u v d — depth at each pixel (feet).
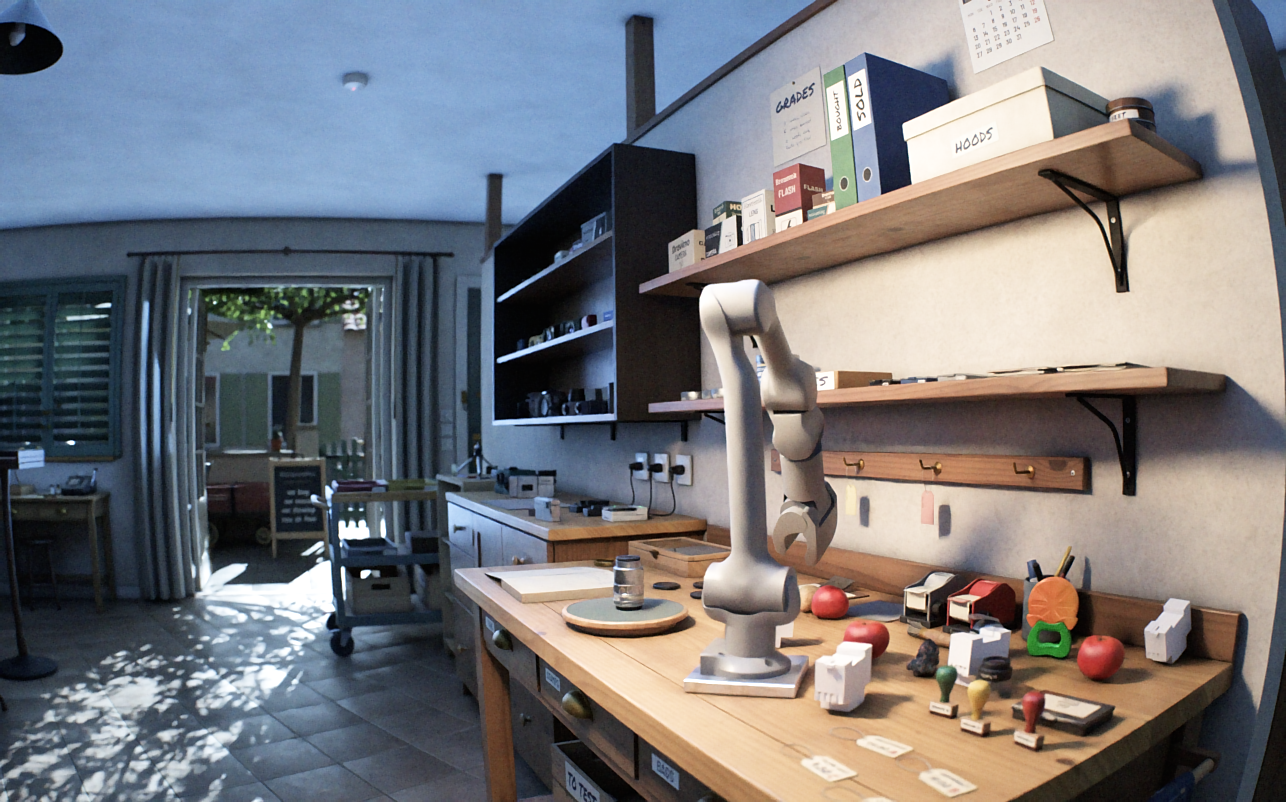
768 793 2.163
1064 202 3.475
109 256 14.659
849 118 4.137
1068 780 2.027
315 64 9.145
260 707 9.350
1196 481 2.928
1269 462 2.544
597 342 8.403
